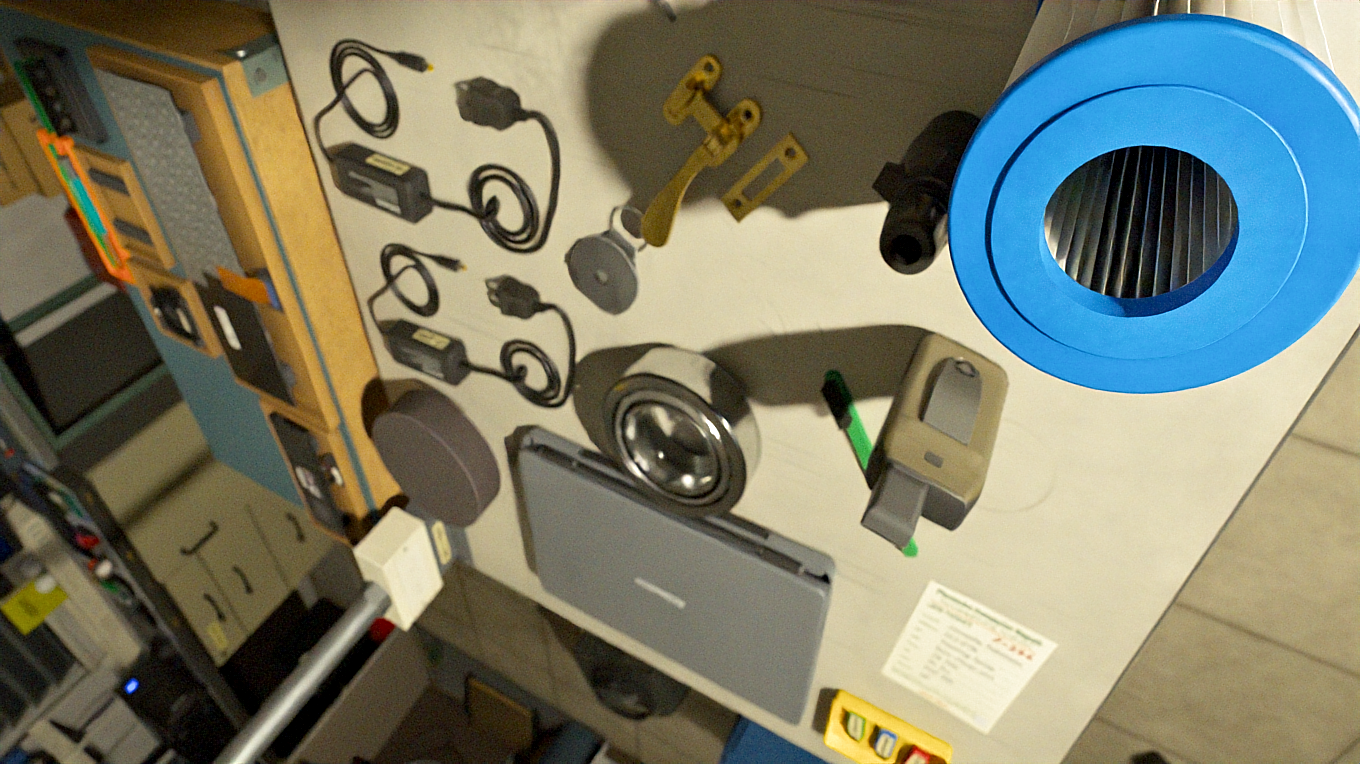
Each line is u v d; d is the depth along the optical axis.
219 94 0.667
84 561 2.505
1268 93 0.193
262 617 2.803
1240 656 1.433
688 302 0.603
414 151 0.664
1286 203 0.203
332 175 0.740
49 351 2.449
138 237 0.882
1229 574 1.351
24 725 2.877
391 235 0.746
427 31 0.583
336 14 0.620
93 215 0.900
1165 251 0.277
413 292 0.780
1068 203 0.303
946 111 0.430
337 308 0.852
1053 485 0.530
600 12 0.502
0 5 0.776
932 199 0.370
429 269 0.746
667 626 0.834
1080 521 0.535
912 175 0.386
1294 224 0.204
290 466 1.018
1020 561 0.582
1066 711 0.646
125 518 2.215
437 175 0.666
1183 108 0.202
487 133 0.610
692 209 0.552
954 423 0.435
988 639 0.644
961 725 0.727
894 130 0.450
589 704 3.064
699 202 0.546
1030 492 0.543
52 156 0.883
